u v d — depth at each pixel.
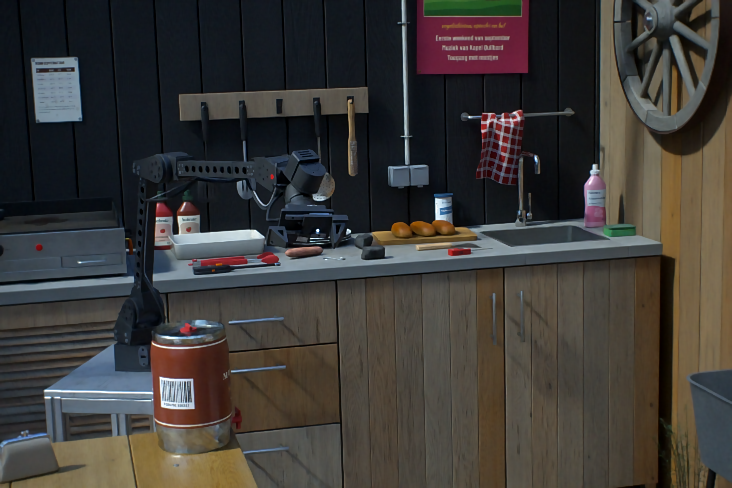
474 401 3.970
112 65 4.109
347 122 4.331
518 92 4.466
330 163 4.340
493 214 4.518
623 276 4.027
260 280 3.727
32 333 3.599
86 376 2.979
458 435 3.976
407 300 3.860
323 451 3.872
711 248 3.830
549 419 4.045
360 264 3.809
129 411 2.846
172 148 4.199
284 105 4.248
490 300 3.928
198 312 3.705
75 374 3.000
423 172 4.379
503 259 3.907
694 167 3.899
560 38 4.473
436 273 3.869
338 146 4.337
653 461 4.164
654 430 4.146
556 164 4.547
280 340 3.781
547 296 3.973
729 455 2.971
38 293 3.574
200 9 4.148
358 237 4.063
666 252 4.122
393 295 3.846
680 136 3.975
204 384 2.486
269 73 4.238
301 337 3.795
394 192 4.414
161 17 4.121
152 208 2.912
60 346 3.627
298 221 2.420
